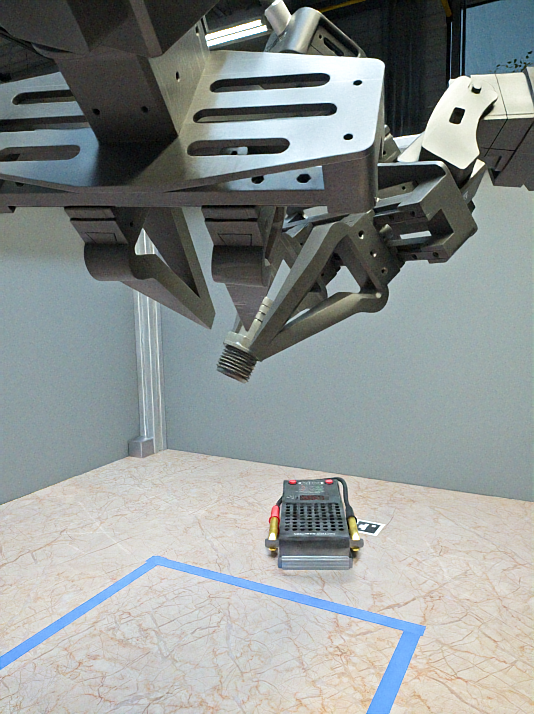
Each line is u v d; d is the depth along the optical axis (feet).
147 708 1.421
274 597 1.936
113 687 1.501
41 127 17.909
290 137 0.513
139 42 0.409
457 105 1.061
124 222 0.652
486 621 1.769
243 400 3.526
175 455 3.721
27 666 1.594
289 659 1.603
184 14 0.416
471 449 2.877
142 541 2.405
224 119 13.785
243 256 0.627
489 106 1.065
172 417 3.828
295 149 0.503
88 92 0.512
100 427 3.481
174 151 0.536
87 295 3.339
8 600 1.950
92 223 0.644
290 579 2.057
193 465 3.490
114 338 3.558
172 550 2.313
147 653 1.643
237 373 0.937
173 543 2.380
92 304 3.377
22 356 2.950
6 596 1.977
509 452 2.789
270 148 0.604
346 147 0.492
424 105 12.469
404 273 2.932
